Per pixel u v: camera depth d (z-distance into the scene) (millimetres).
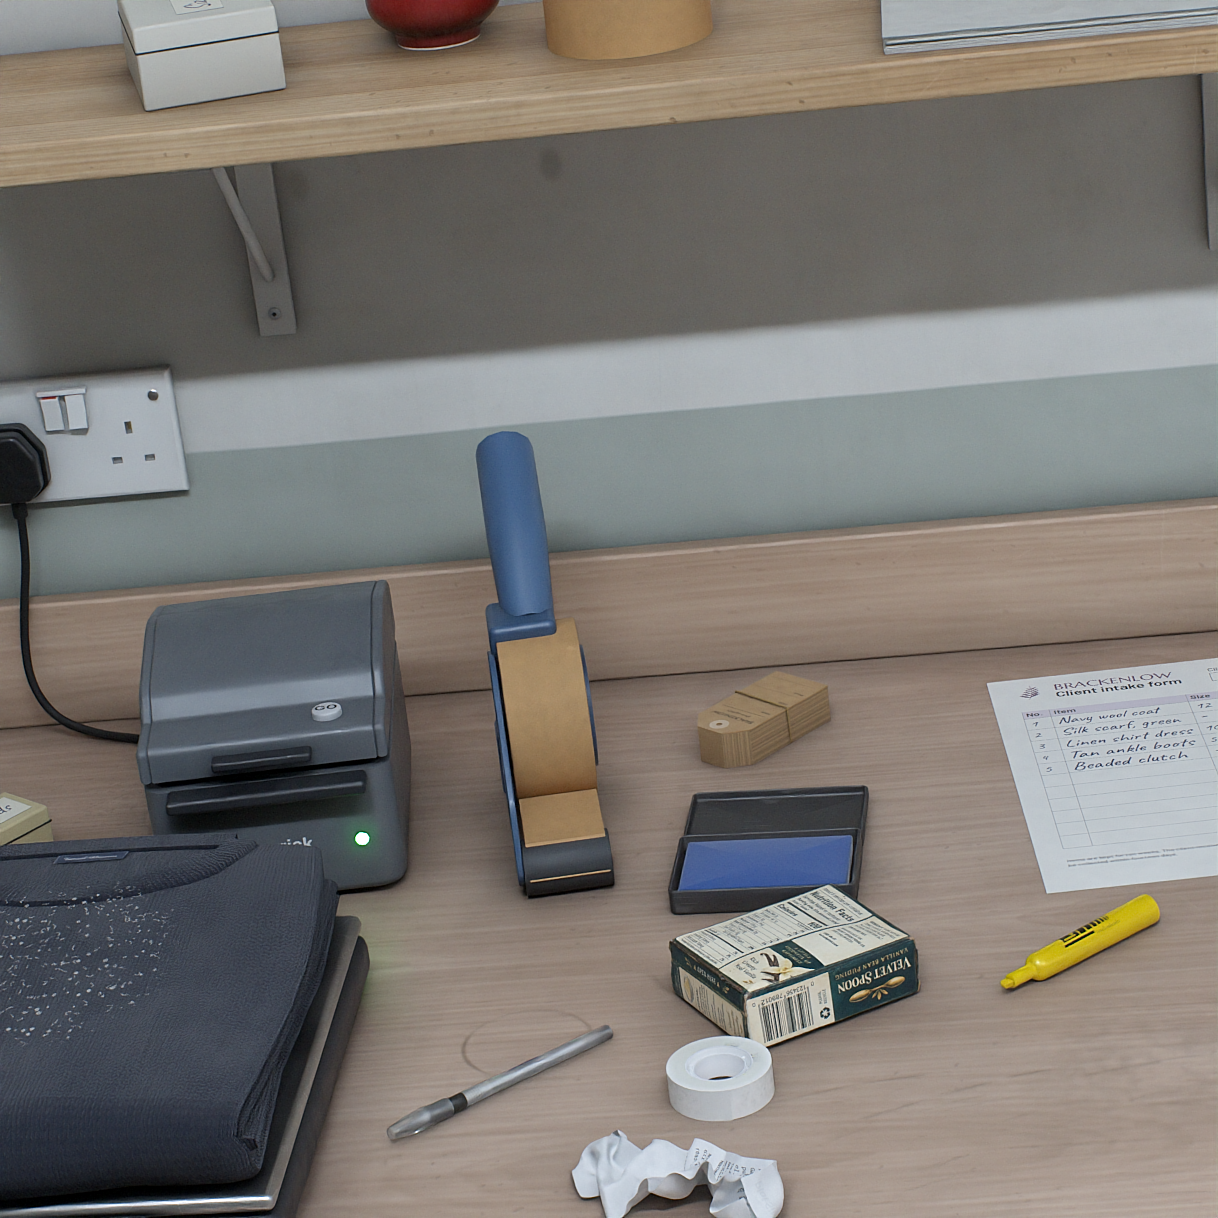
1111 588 2344
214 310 2325
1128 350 2302
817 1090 1875
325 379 2340
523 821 2131
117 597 2388
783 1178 1800
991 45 2002
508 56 2105
